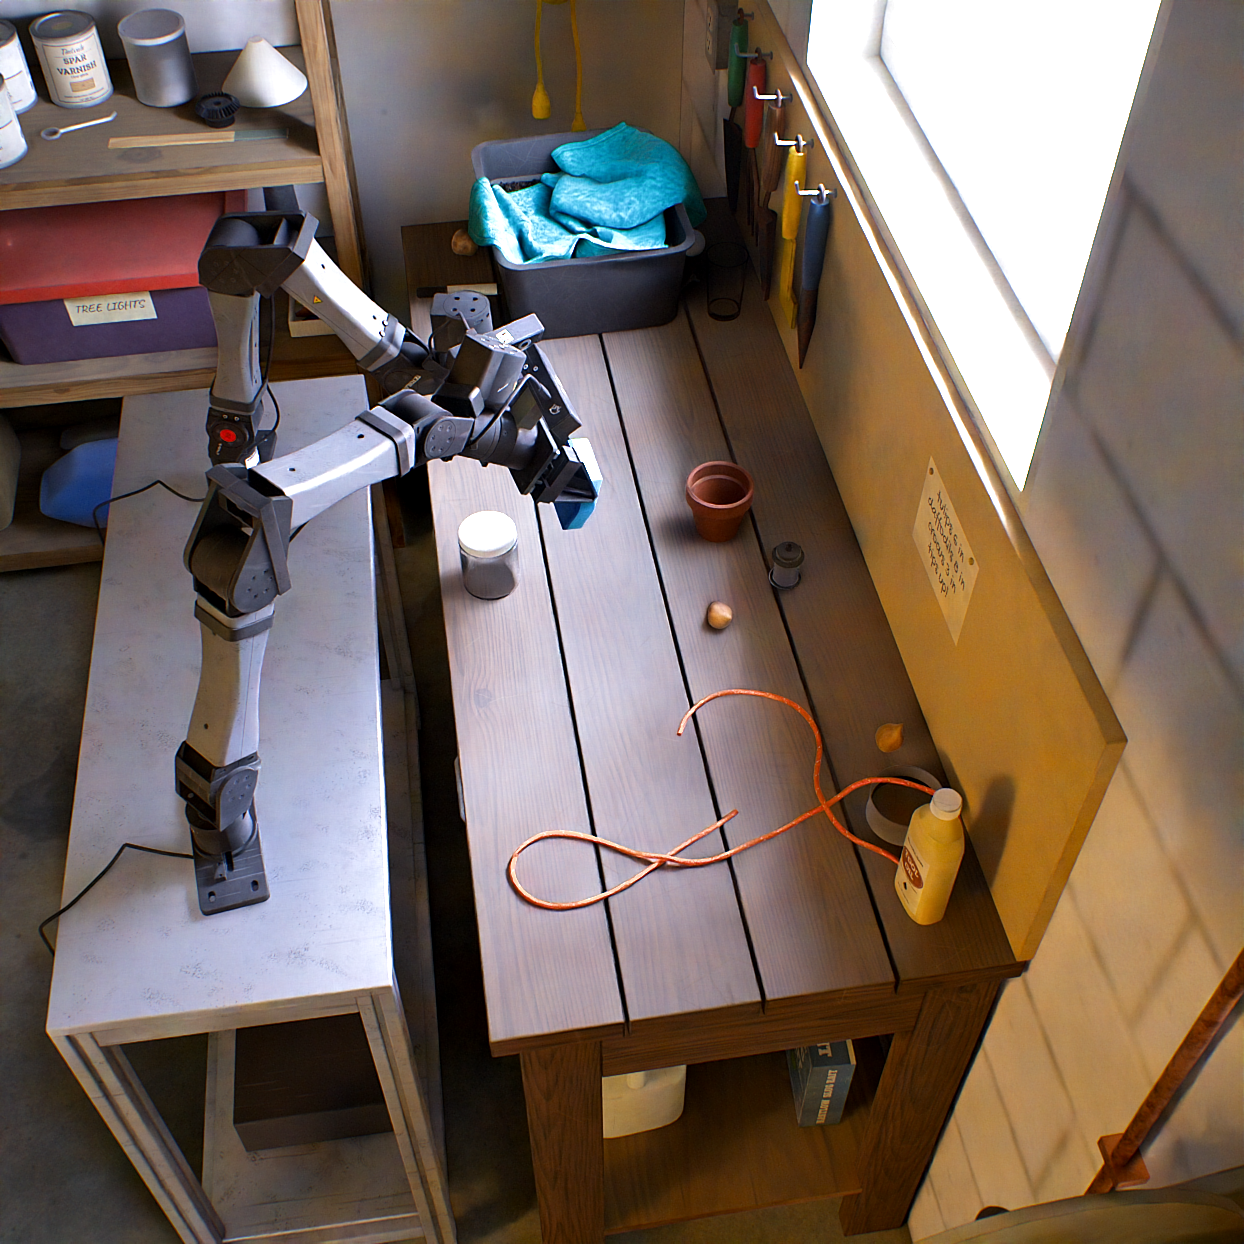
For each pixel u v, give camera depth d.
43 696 2.882
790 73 2.012
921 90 1.848
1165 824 1.208
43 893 2.588
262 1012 1.542
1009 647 1.453
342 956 1.556
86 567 3.115
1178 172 1.063
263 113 2.535
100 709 1.777
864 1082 2.147
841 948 1.556
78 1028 1.507
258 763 1.576
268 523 1.380
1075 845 1.377
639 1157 2.074
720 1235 2.197
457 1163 2.269
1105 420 1.227
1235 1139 1.154
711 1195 2.038
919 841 1.492
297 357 2.742
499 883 1.609
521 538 1.962
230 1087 2.195
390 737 2.628
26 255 2.631
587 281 2.164
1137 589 1.207
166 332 2.714
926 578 1.684
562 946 1.558
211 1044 2.252
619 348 2.231
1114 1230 1.000
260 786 1.702
